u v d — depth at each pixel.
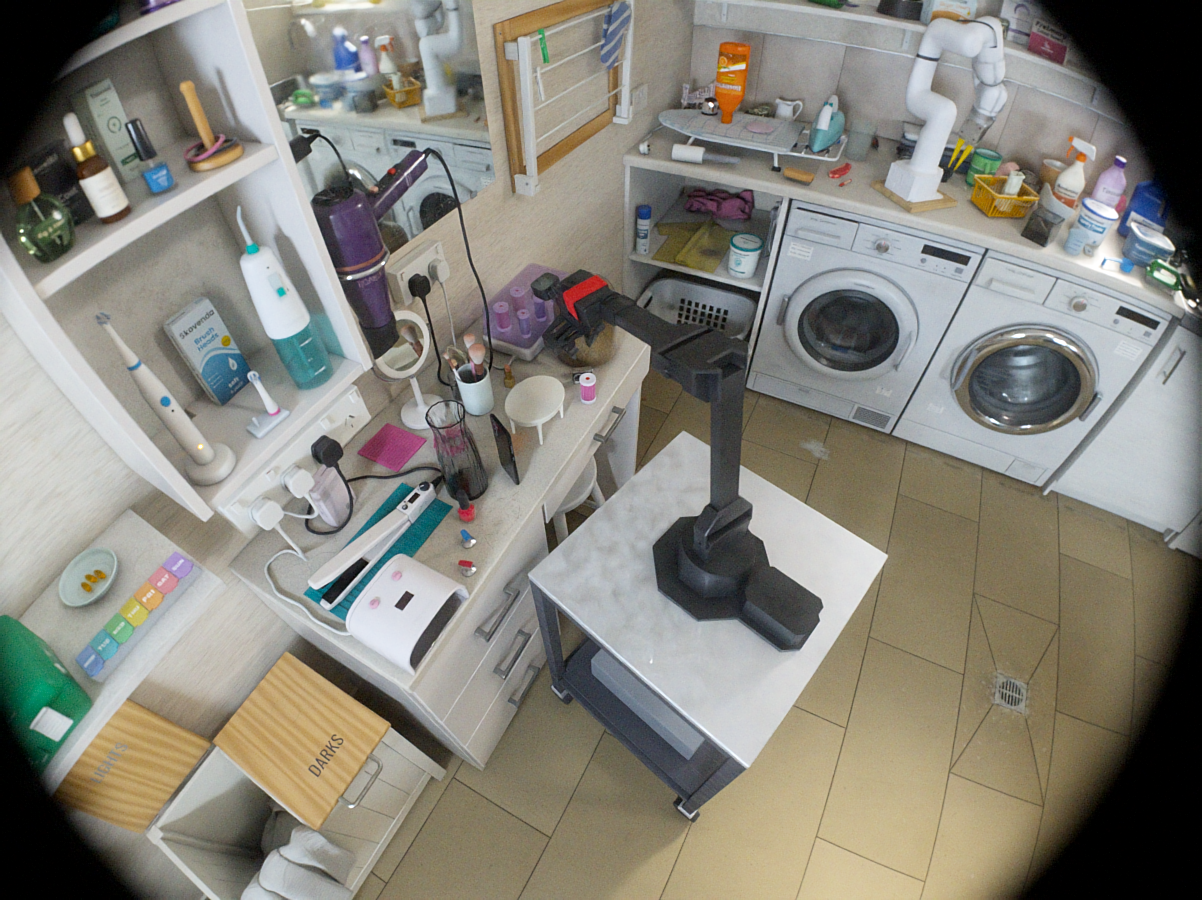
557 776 1.417
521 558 1.086
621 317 0.824
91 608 0.650
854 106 1.911
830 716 1.483
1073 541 1.790
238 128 0.595
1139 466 1.626
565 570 0.989
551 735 1.487
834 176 1.686
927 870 1.205
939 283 1.648
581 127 1.531
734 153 1.829
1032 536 1.816
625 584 0.967
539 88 1.204
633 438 1.664
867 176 1.704
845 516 1.914
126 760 0.829
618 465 1.800
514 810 1.365
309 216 0.661
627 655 0.885
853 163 1.773
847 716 1.479
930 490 1.969
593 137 1.626
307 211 0.656
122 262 0.637
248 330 0.844
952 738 1.413
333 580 0.936
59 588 0.646
